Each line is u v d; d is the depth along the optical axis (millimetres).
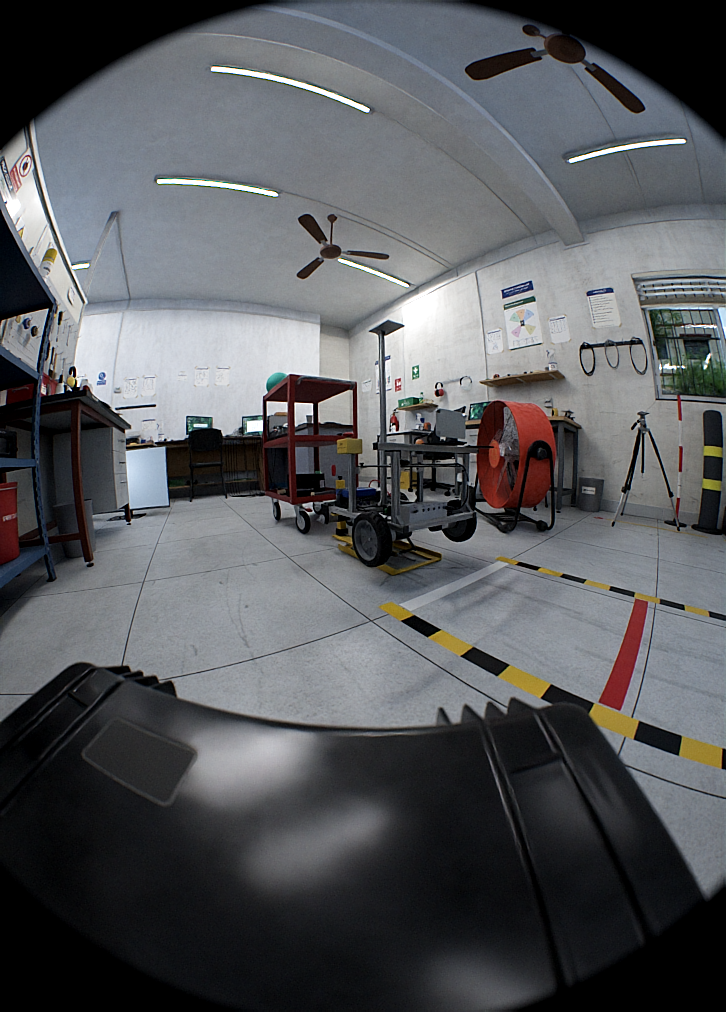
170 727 141
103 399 2715
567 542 1248
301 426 2905
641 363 1550
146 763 104
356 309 4271
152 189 975
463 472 1017
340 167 1318
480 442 1918
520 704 184
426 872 63
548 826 72
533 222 1726
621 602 623
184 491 3643
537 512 2061
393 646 582
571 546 1181
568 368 2163
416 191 1621
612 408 1891
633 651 416
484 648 548
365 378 4889
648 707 266
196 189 1208
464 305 2975
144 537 1443
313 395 1787
